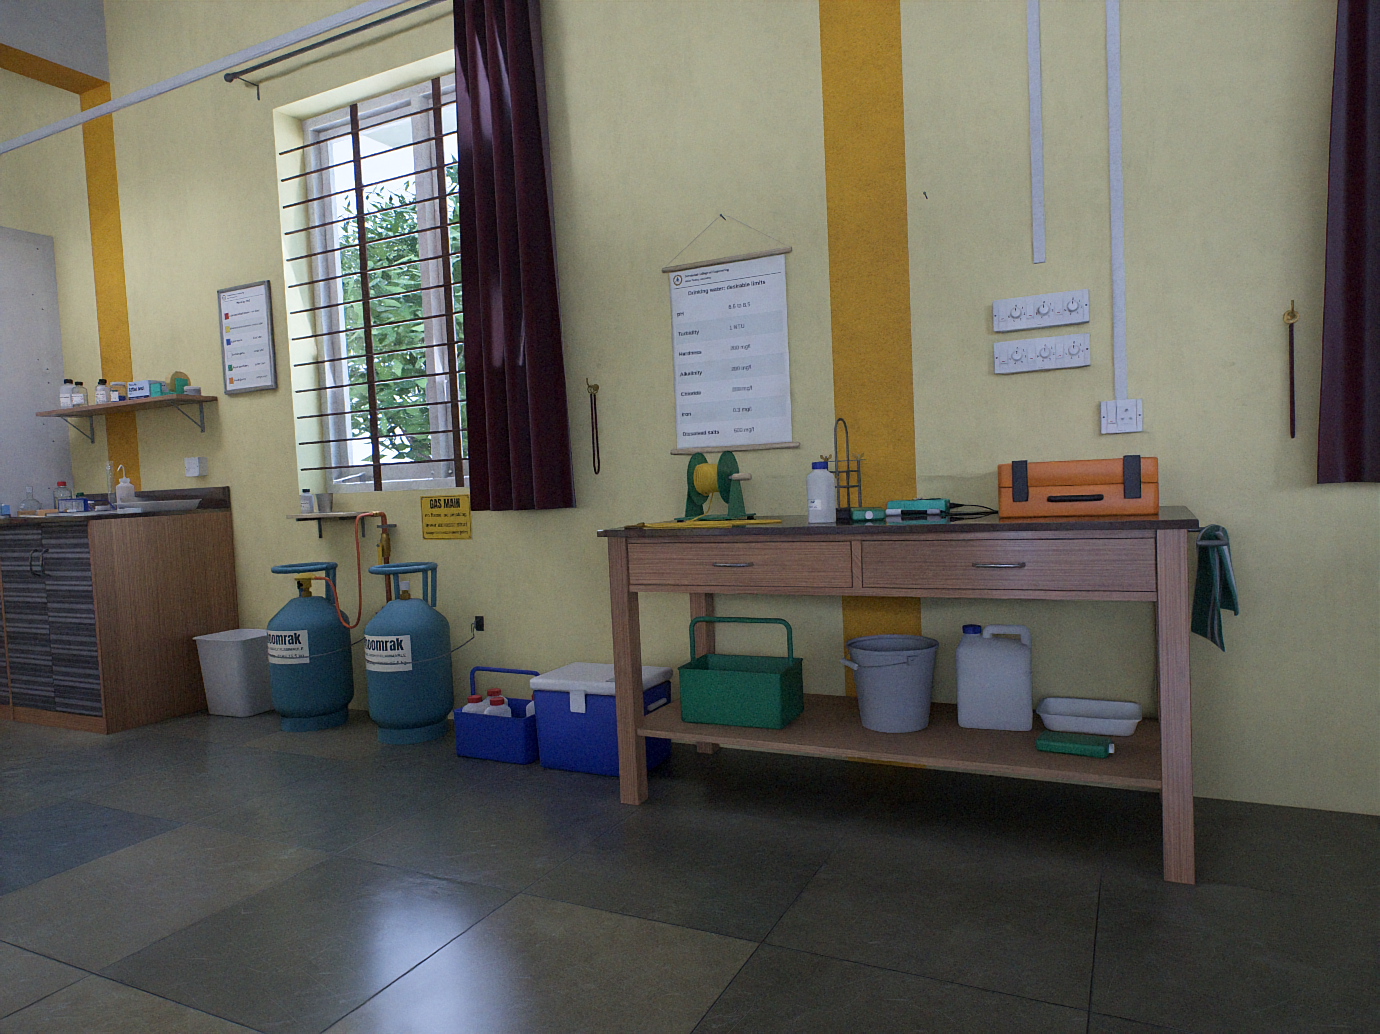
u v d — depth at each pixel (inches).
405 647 128.61
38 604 149.83
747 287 114.76
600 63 123.20
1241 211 90.95
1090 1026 58.05
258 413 158.90
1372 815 89.18
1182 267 93.59
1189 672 75.54
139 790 114.91
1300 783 91.85
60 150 180.14
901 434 107.81
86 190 177.15
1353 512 88.38
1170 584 75.75
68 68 165.29
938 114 103.59
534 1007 63.03
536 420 124.53
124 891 85.12
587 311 126.74
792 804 99.34
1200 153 92.22
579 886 81.60
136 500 164.16
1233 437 92.52
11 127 187.27
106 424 179.06
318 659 139.18
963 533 83.53
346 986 66.87
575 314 127.67
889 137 106.19
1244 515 92.53
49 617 148.61
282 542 158.27
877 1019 59.82
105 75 170.99
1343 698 89.73
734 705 100.32
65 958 73.03
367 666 131.06
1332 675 90.02
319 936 74.64
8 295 175.66
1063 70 97.44
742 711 99.96
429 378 148.30
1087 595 79.08
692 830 93.33
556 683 113.95
